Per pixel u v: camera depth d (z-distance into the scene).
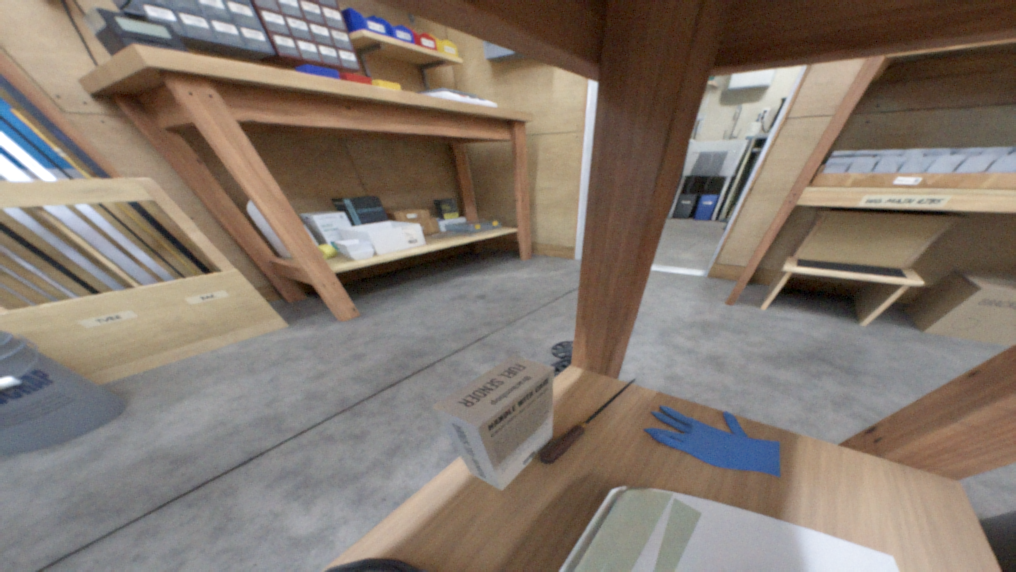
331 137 1.373
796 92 1.113
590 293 0.489
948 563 0.321
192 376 0.957
